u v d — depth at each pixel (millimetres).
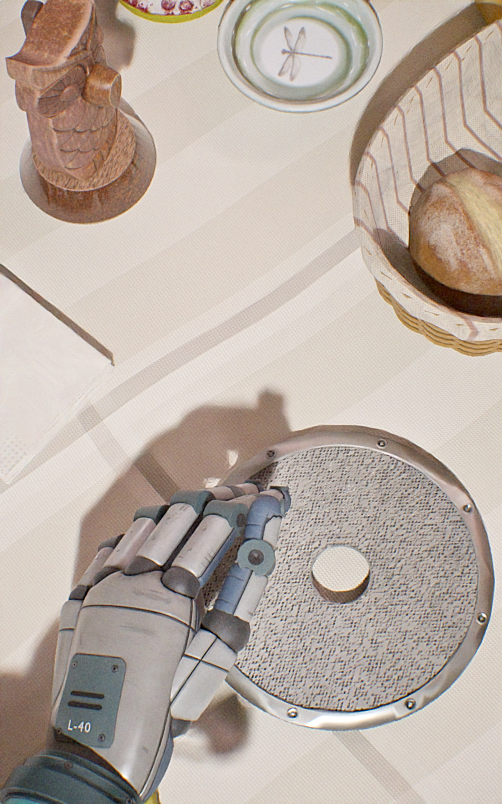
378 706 772
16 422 824
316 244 871
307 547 797
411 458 816
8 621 800
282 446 820
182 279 865
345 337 851
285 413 837
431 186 833
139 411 839
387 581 803
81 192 859
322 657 778
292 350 849
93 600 691
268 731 777
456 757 770
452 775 767
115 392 843
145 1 913
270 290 862
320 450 820
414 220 836
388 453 817
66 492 824
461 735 774
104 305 861
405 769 769
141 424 836
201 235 875
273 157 891
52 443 833
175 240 874
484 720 776
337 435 822
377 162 815
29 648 795
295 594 802
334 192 882
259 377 844
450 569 794
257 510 691
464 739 773
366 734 776
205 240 873
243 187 885
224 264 868
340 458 817
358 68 896
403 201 868
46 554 812
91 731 659
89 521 818
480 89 869
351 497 807
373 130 896
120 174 860
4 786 651
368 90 905
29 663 792
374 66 884
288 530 802
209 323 856
